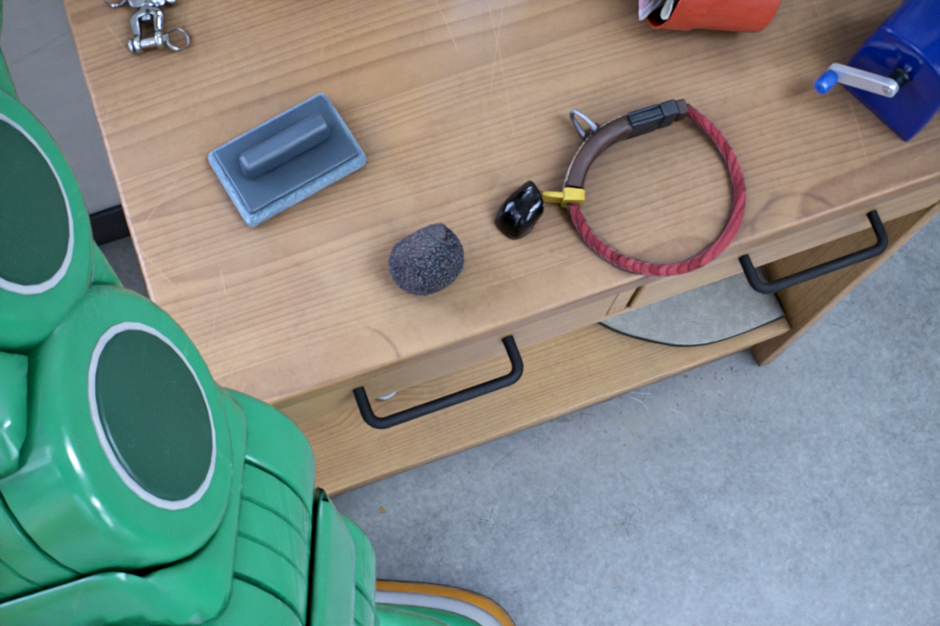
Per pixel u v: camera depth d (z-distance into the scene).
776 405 1.789
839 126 1.025
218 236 0.959
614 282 0.972
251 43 1.007
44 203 0.384
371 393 1.082
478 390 1.051
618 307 1.130
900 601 1.722
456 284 0.962
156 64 0.996
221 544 0.422
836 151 1.018
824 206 1.004
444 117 1.000
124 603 0.397
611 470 1.746
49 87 1.356
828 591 1.719
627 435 1.761
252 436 0.471
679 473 1.751
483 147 0.996
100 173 1.592
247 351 0.936
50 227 0.383
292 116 0.971
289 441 0.485
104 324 0.394
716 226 0.992
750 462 1.763
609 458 1.750
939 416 1.802
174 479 0.396
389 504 1.710
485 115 1.004
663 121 0.991
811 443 1.777
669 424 1.770
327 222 0.969
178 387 0.413
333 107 0.983
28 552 0.379
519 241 0.976
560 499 1.729
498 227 0.973
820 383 1.803
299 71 1.003
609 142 0.980
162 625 0.410
